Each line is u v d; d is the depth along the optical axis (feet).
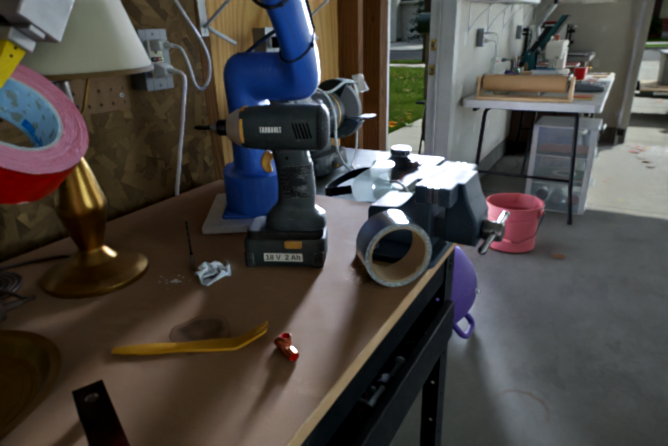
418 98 26.095
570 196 9.751
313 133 2.142
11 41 1.374
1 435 1.362
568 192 9.765
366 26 6.395
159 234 2.827
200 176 3.939
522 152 15.377
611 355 6.005
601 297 7.253
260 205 2.882
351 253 2.520
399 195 2.624
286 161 2.238
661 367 5.785
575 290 7.456
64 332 1.926
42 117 1.514
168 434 1.425
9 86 1.451
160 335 1.887
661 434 4.868
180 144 3.337
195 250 2.607
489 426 4.997
